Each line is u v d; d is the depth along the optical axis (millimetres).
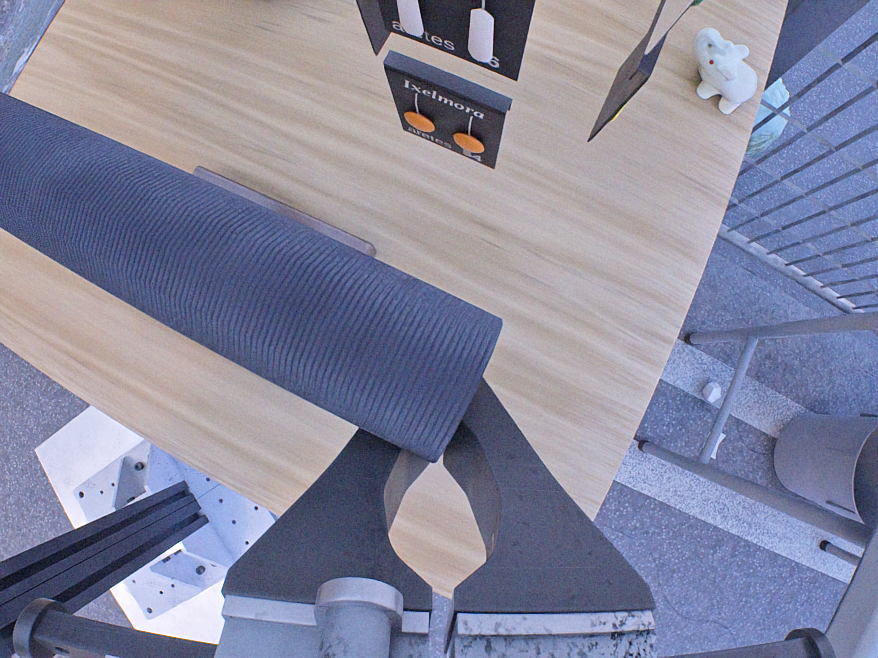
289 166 267
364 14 196
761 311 1002
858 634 255
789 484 940
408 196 264
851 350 994
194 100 270
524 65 267
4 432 1018
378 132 267
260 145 268
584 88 266
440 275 262
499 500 108
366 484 107
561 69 267
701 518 982
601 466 255
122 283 103
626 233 261
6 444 1016
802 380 993
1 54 275
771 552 974
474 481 127
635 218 262
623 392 257
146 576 520
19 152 100
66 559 311
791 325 653
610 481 255
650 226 261
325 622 73
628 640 82
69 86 273
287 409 260
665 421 995
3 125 102
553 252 262
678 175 263
